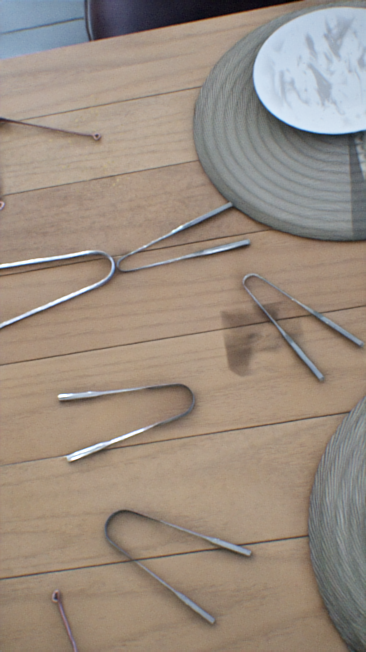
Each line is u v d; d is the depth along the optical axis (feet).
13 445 3.233
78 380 3.319
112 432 3.197
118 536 3.011
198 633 2.821
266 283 3.393
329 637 2.755
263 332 3.295
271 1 4.800
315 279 3.368
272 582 2.861
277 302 3.346
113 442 3.164
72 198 3.734
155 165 3.750
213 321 3.350
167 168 3.732
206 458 3.095
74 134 3.903
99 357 3.352
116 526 3.029
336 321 3.270
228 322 3.338
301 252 3.434
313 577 2.848
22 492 3.141
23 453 3.212
